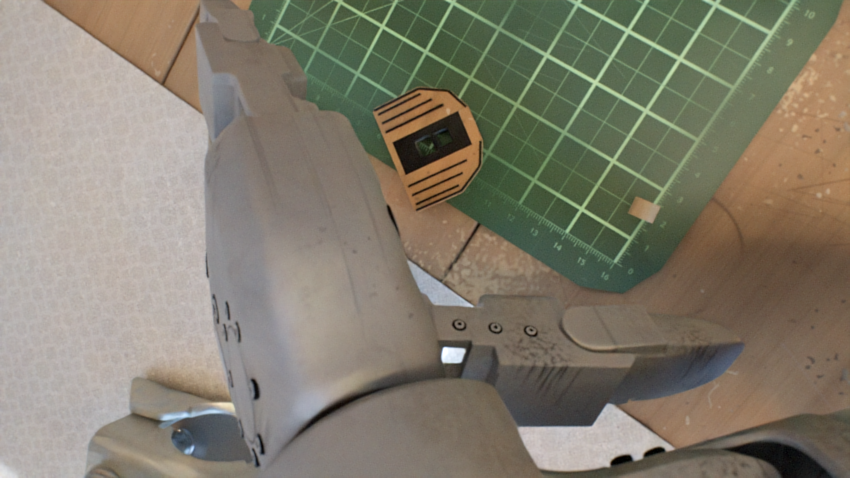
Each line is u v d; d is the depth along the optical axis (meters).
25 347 0.358
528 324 0.147
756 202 0.253
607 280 0.270
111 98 0.326
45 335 0.354
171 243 0.326
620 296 0.271
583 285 0.272
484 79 0.275
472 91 0.277
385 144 0.290
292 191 0.125
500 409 0.111
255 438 0.127
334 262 0.119
